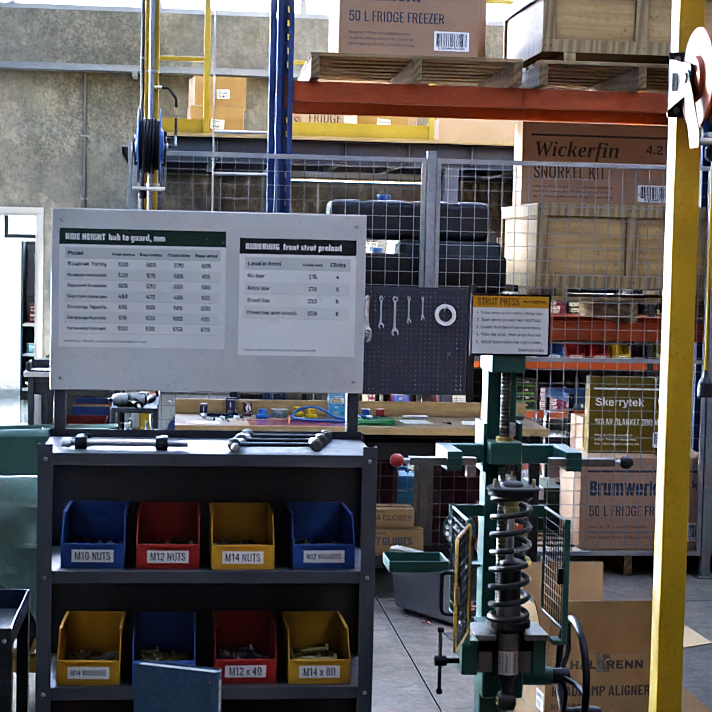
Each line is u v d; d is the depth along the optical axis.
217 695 2.573
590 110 9.092
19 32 12.957
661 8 8.956
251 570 3.848
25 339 19.196
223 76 13.109
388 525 8.449
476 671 4.124
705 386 4.253
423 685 6.632
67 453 3.775
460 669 4.131
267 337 4.140
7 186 13.022
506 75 9.047
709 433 9.009
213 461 3.812
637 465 9.104
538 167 9.561
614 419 9.265
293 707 4.209
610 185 9.621
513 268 8.858
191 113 12.002
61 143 13.046
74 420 12.446
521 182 9.555
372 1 8.831
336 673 3.900
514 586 4.096
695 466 9.146
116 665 3.841
